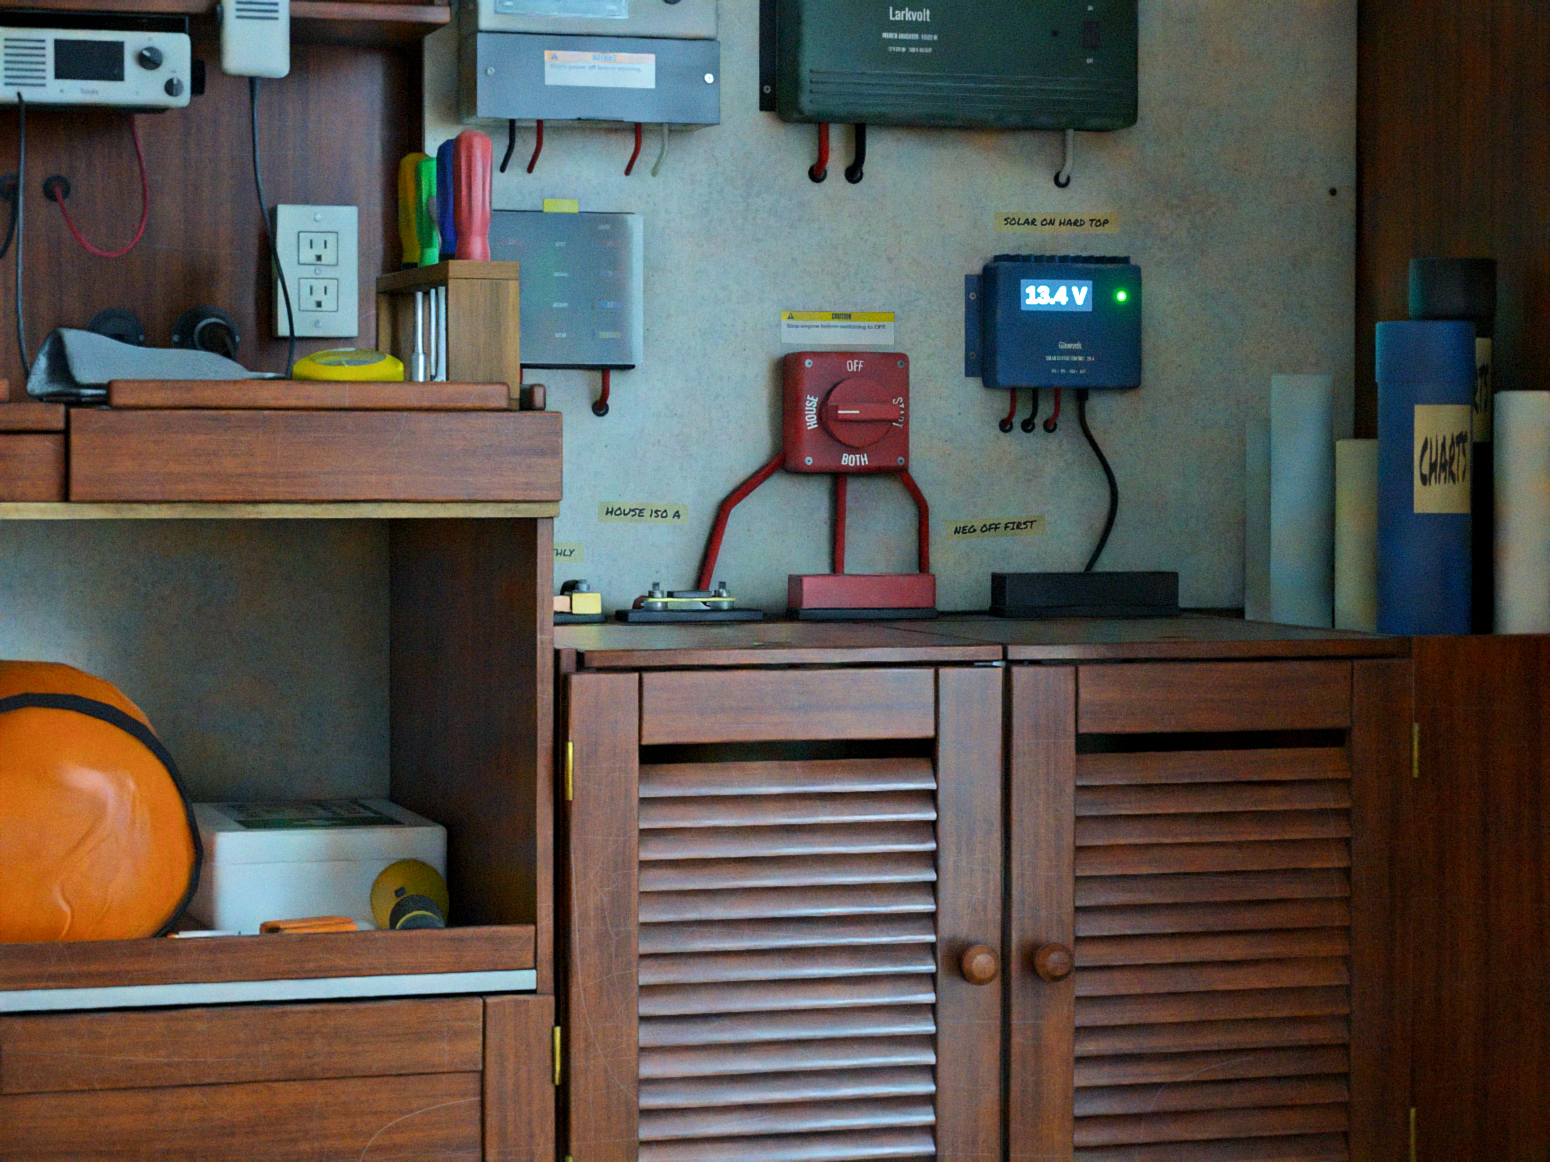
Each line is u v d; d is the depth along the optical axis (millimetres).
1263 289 3520
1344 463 3202
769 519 3380
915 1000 2894
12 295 3236
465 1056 2785
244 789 3313
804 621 3272
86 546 3265
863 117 3326
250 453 2710
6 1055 2683
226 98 3287
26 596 3250
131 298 3267
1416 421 3078
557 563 3322
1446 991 3050
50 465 2679
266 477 2714
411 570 3253
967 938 2903
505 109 3218
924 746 3072
